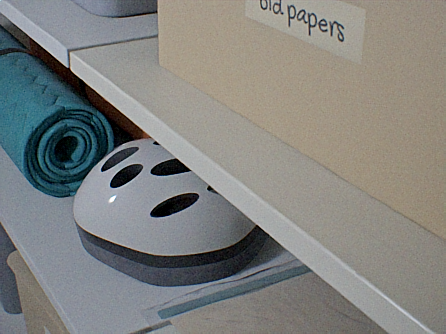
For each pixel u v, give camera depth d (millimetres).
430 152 373
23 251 948
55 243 959
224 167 451
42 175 1047
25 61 1182
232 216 881
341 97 424
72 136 1083
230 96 528
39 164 1034
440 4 349
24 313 1160
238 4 497
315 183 432
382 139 401
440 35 353
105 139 1074
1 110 1093
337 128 432
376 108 401
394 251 369
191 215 860
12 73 1145
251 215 428
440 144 366
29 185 1099
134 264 868
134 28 712
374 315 346
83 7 766
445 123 361
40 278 896
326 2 418
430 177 376
